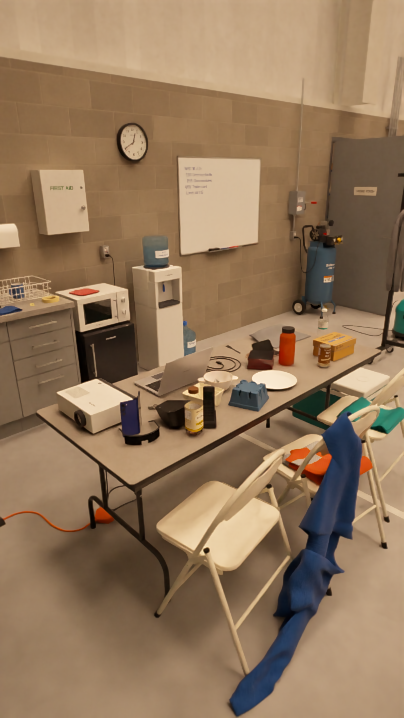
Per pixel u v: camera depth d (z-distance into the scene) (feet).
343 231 19.919
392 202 17.853
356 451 6.039
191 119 13.917
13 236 10.748
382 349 14.506
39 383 10.407
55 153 11.350
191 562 5.321
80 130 11.633
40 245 11.697
